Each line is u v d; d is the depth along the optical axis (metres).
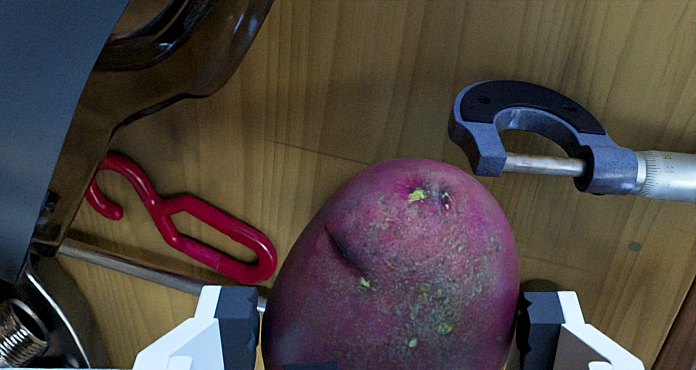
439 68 0.342
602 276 0.393
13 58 0.202
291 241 0.423
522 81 0.337
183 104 0.382
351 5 0.332
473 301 0.221
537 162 0.303
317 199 0.402
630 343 0.416
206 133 0.390
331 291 0.219
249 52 0.357
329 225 0.221
